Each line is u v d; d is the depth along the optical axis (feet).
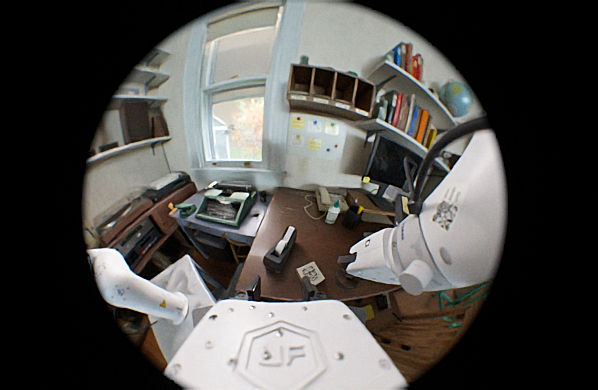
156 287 0.411
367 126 1.534
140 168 1.327
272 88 1.418
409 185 0.199
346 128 1.836
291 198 2.261
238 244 2.152
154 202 1.456
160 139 1.437
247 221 1.891
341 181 2.583
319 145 2.116
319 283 0.917
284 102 1.607
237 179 2.656
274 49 0.882
